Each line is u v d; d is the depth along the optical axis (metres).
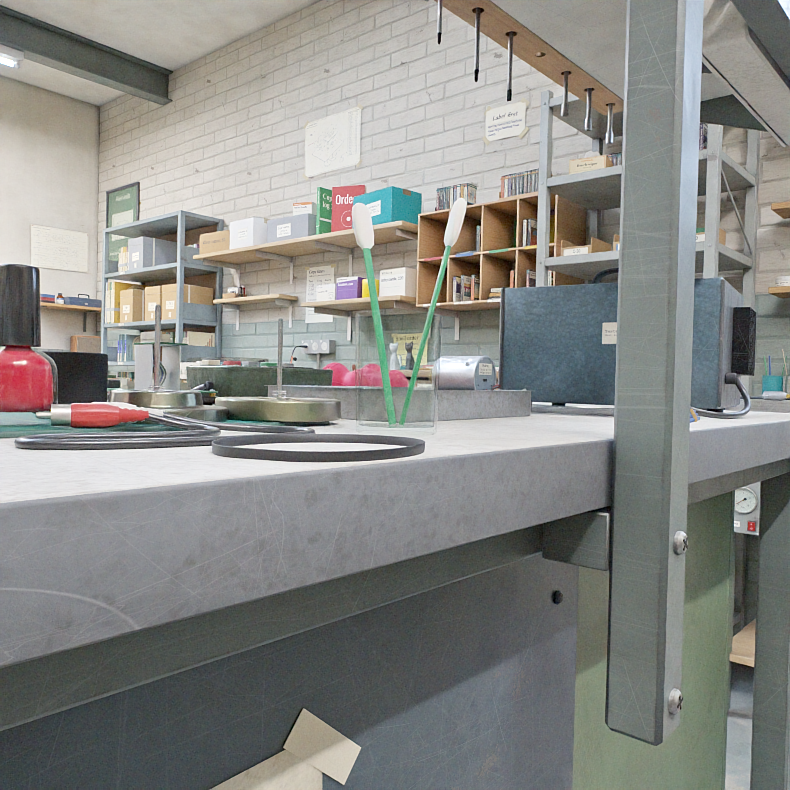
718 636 0.835
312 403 0.411
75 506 0.162
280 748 0.282
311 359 3.886
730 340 0.739
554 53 0.812
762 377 2.208
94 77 4.423
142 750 0.237
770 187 2.402
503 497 0.298
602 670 0.599
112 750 0.229
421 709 0.349
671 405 0.350
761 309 2.418
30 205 5.084
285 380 0.724
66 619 0.162
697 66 0.360
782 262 2.378
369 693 0.320
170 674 0.224
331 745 0.302
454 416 0.520
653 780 0.694
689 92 0.353
